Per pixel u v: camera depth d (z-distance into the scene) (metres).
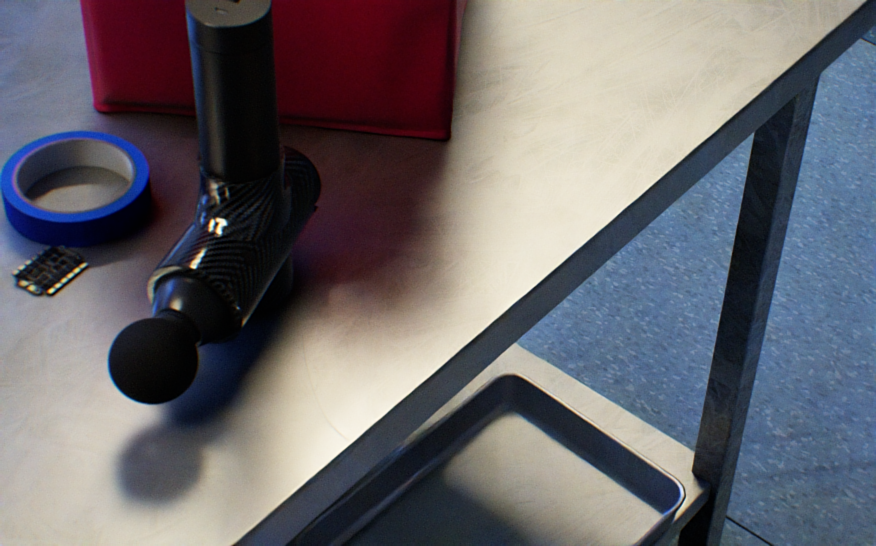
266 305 1.148
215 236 1.086
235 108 1.037
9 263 1.163
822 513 2.238
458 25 1.263
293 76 1.263
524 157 1.300
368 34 1.233
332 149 1.284
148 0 1.216
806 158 2.782
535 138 1.318
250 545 1.024
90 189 1.225
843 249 2.626
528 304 1.196
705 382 2.390
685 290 2.524
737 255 1.743
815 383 2.410
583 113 1.347
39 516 1.014
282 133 1.292
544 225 1.245
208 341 1.077
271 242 1.110
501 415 2.012
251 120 1.047
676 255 2.578
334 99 1.277
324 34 1.236
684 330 2.462
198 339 1.068
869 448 2.330
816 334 2.483
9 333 1.117
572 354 2.405
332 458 1.066
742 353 1.817
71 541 1.003
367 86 1.266
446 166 1.283
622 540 1.895
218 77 1.021
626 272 2.540
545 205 1.261
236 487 1.042
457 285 1.190
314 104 1.281
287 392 1.102
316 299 1.166
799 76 1.440
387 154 1.286
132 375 1.023
